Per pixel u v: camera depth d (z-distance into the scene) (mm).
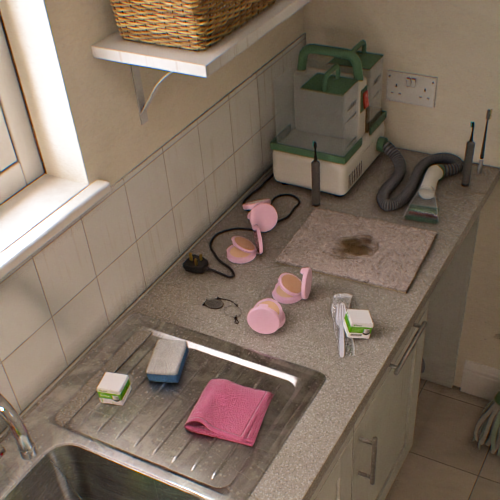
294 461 1435
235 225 2036
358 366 1616
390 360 1664
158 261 1862
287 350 1663
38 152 1568
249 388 1577
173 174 1811
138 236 1756
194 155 1869
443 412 2728
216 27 1392
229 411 1529
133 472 1447
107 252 1669
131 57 1414
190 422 1512
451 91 2118
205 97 1851
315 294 1803
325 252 1908
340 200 2102
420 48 2082
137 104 1625
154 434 1507
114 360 1666
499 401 2449
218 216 2064
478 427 2529
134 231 1737
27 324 1505
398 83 2166
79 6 1392
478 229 2355
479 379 2721
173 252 1912
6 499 1412
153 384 1611
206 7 1341
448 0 1968
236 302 1795
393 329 1698
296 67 2221
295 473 1414
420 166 2156
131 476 1459
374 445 1765
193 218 1951
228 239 1989
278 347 1672
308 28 2201
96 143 1543
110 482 1512
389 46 2120
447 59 2066
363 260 1876
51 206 1501
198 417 1493
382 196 2048
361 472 1866
